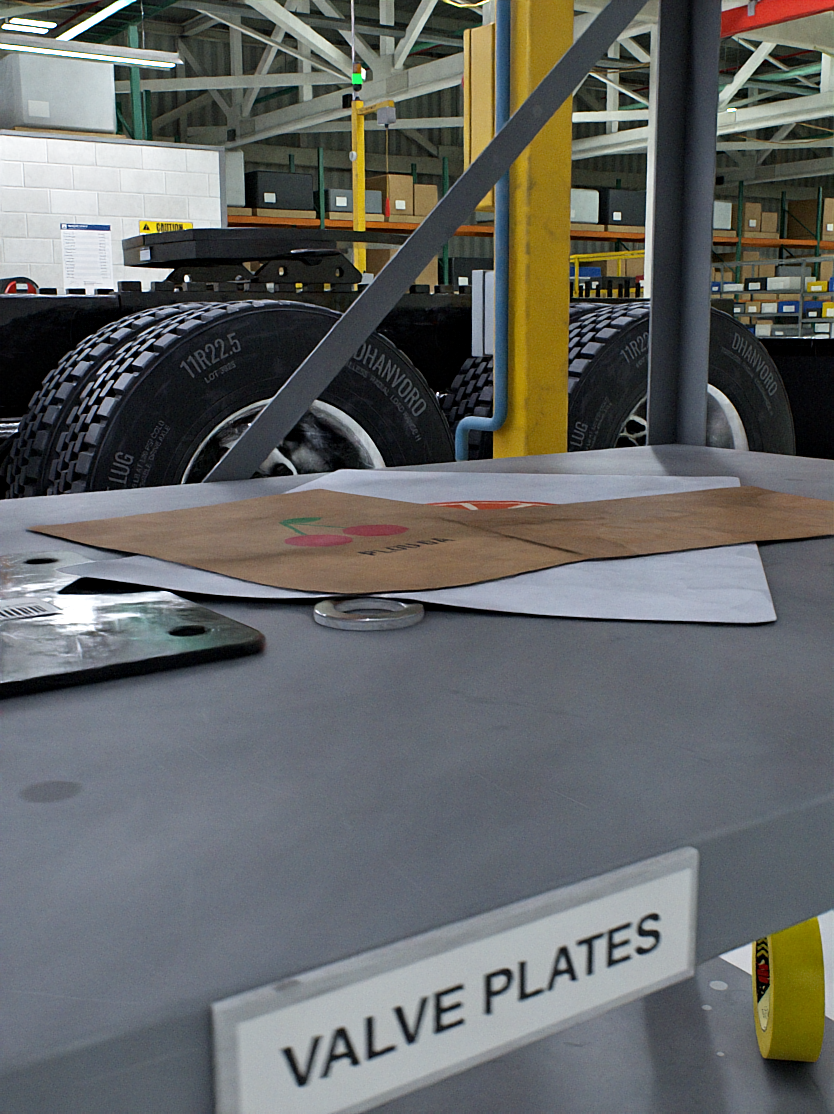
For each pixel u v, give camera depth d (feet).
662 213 3.320
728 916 0.863
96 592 1.526
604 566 1.717
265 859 0.802
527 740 1.025
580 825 0.852
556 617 1.449
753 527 2.005
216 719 1.086
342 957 0.685
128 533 2.025
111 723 1.077
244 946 0.691
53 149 33.293
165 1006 0.632
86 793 0.917
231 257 12.207
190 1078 0.641
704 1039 3.140
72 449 9.099
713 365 12.085
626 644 1.326
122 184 34.466
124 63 32.462
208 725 1.070
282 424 2.788
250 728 1.061
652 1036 3.155
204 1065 0.644
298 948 0.688
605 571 1.683
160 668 1.230
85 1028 0.612
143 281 35.217
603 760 0.978
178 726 1.068
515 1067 3.028
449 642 1.340
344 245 13.278
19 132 32.708
